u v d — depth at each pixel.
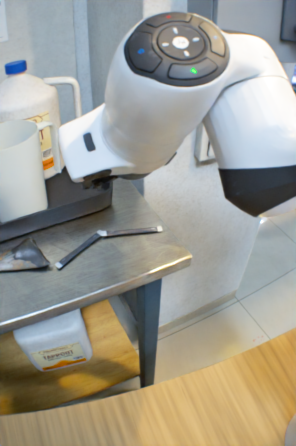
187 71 0.176
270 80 0.225
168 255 0.531
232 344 1.285
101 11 0.670
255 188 0.231
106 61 0.748
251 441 0.372
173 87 0.180
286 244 1.766
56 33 0.743
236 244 1.170
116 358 1.051
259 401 0.427
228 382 0.461
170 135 0.237
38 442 0.372
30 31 0.705
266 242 1.784
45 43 0.748
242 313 1.412
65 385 0.958
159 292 0.611
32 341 0.839
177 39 0.179
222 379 0.466
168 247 0.546
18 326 0.437
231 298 1.466
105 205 0.619
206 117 0.262
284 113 0.222
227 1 0.452
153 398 0.445
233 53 0.189
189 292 1.227
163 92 0.184
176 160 0.775
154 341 0.753
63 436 0.385
